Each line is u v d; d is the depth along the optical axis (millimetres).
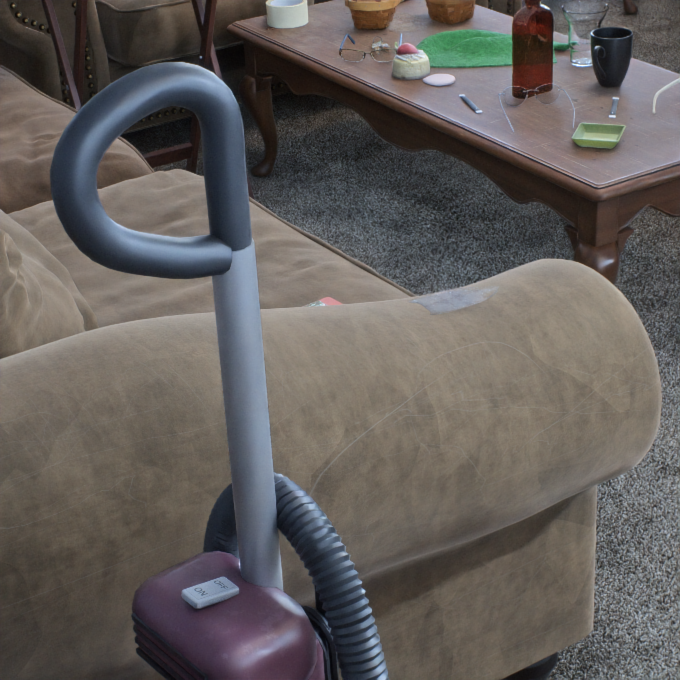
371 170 3881
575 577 2029
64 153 970
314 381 1579
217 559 1232
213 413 1502
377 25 3597
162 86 991
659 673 2146
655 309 3127
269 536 1184
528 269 1863
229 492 1250
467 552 1889
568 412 1740
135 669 1604
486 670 2001
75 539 1429
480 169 3032
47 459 1427
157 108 998
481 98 3142
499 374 1707
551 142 2901
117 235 1008
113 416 1466
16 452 1419
